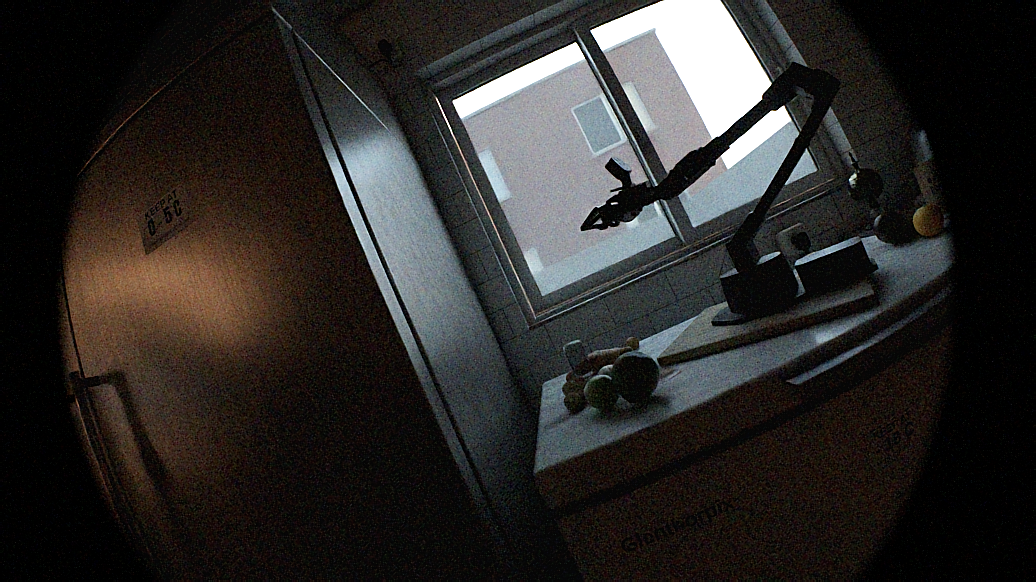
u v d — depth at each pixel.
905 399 0.442
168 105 0.555
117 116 0.572
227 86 0.541
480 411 0.702
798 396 0.456
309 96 0.552
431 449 0.503
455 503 0.500
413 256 0.724
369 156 0.728
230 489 0.539
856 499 0.449
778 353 0.504
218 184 0.541
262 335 0.531
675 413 0.483
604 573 0.487
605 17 1.279
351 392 0.515
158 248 0.554
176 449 0.551
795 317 0.558
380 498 0.511
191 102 0.549
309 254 0.523
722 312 0.794
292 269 0.525
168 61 0.557
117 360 0.566
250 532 0.535
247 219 0.534
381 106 1.045
